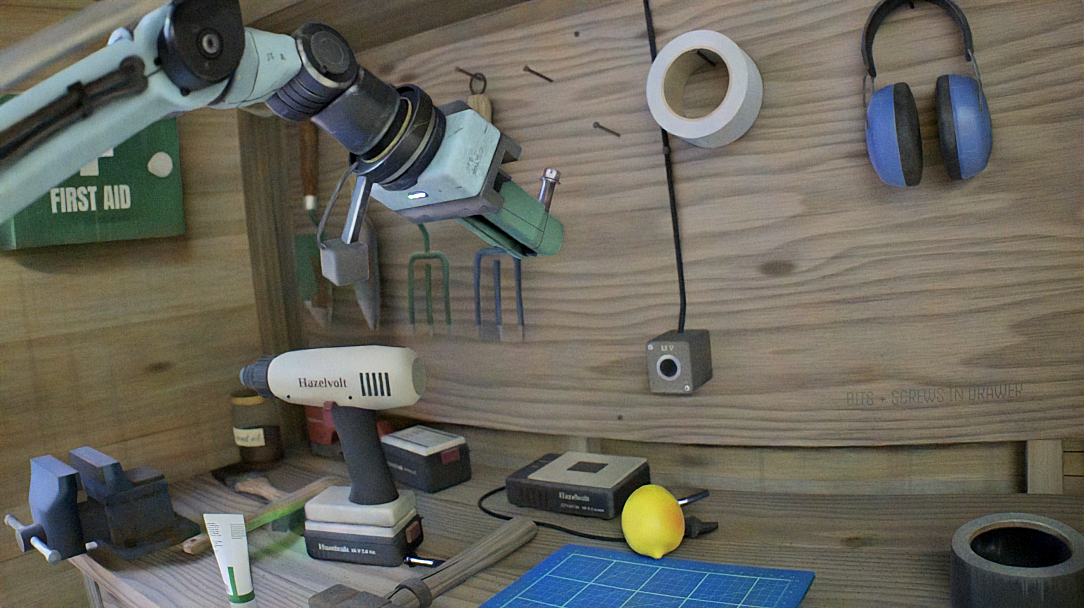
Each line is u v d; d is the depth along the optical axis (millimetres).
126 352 1097
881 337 721
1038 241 622
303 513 882
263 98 445
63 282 1030
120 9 309
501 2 1051
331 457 1136
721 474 877
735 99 753
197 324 1211
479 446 1106
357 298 1141
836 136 754
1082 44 593
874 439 719
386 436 1022
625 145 906
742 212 818
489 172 493
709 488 885
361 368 750
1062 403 599
